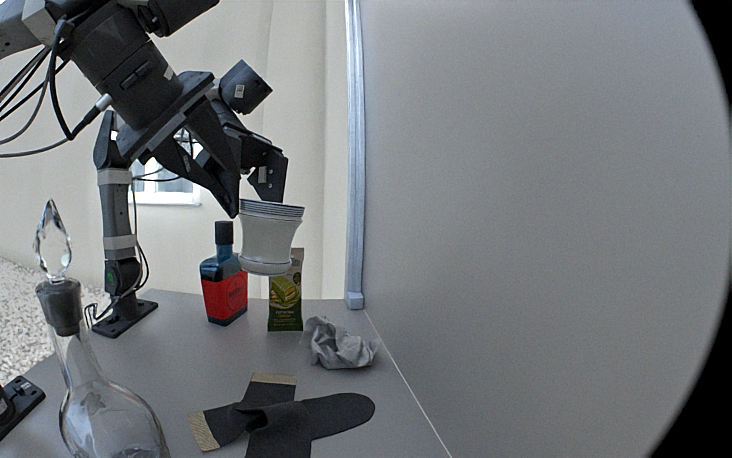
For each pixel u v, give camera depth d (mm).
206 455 168
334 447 201
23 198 1882
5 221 1829
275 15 1812
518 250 155
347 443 207
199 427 209
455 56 229
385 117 481
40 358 719
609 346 57
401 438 206
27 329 884
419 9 291
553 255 120
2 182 1813
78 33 100
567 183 111
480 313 191
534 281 134
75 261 1987
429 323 284
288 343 447
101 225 2023
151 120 173
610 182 77
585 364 70
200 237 2119
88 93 1973
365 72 621
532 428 86
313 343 393
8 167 1829
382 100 495
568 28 84
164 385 274
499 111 175
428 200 314
